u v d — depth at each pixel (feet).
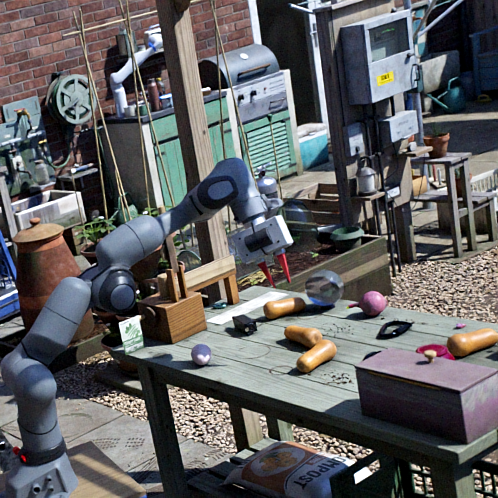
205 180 8.764
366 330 9.335
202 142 11.033
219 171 8.820
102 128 26.103
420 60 32.492
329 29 16.626
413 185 19.391
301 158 28.097
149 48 25.194
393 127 17.261
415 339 8.899
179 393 15.063
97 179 26.517
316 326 9.701
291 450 10.376
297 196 21.863
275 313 10.058
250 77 26.515
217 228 11.312
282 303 10.098
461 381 6.990
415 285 17.368
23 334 18.770
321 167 28.114
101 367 16.870
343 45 16.797
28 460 8.663
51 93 25.424
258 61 26.725
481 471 8.806
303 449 10.358
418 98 21.036
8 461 12.498
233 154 26.341
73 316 8.451
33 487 8.585
